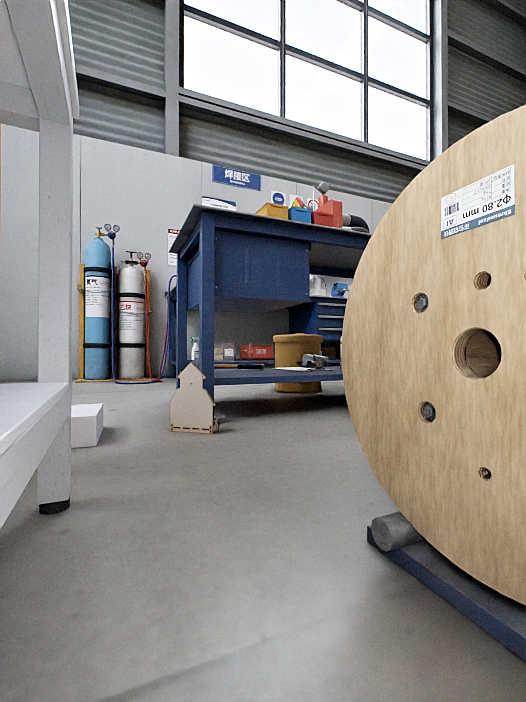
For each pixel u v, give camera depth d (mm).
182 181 3787
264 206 1503
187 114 4043
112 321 3149
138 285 3308
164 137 3848
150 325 3643
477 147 381
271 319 4202
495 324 362
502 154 356
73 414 1074
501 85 6334
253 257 1493
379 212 4882
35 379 3232
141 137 3831
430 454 437
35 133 3246
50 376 618
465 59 5927
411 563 451
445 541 416
